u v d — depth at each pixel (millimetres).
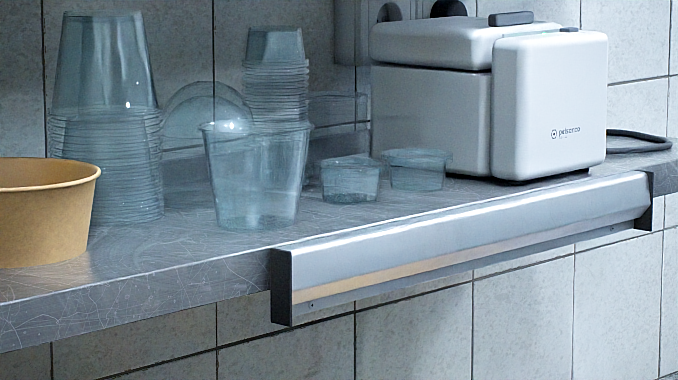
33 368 1527
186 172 1617
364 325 1852
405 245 1427
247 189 1583
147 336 1622
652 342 2286
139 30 1572
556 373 2129
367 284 1409
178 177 1610
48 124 1508
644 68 2196
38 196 1251
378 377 1879
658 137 1867
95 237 1368
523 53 1572
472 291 1986
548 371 2116
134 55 1571
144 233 1384
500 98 1592
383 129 1693
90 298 1211
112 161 1567
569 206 1595
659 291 2285
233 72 1665
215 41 1643
